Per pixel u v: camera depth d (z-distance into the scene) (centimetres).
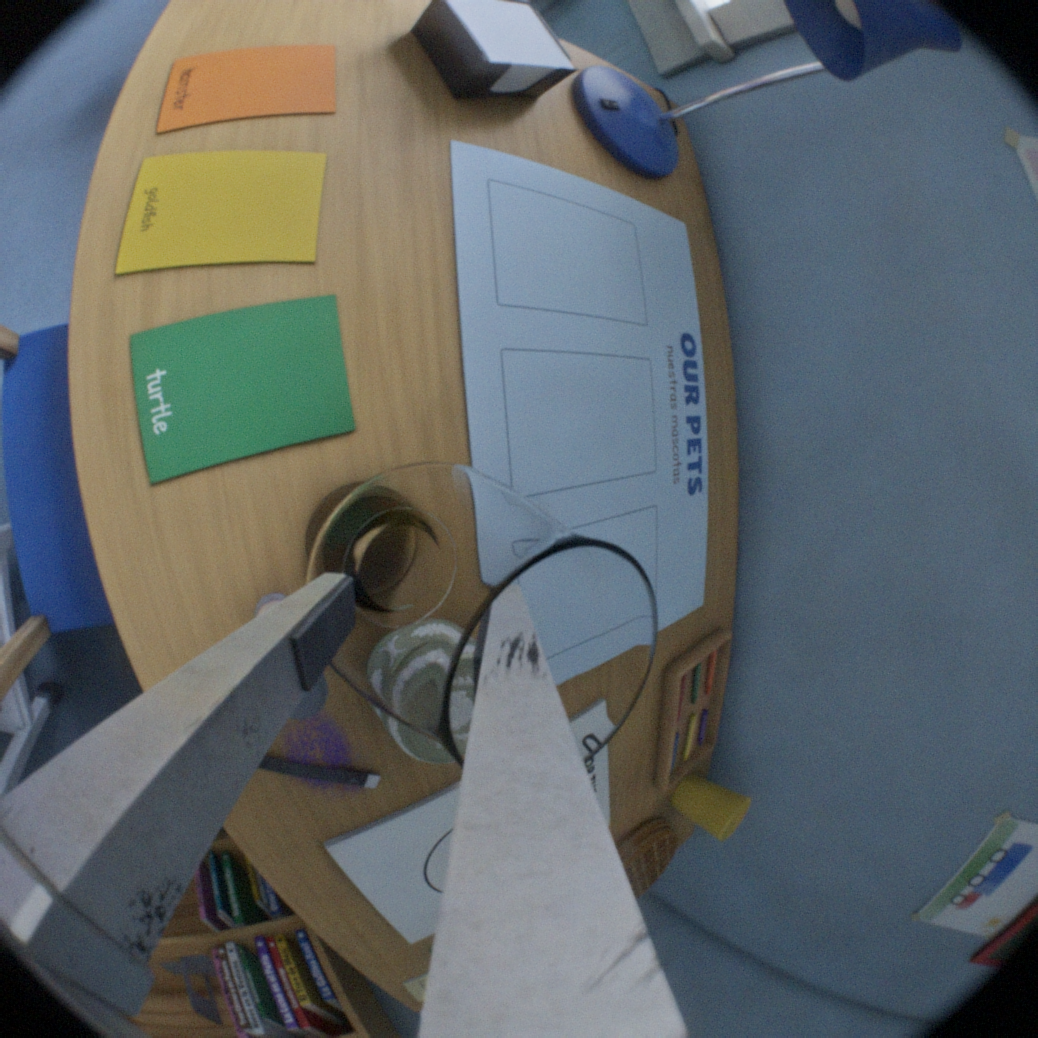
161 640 18.3
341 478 23.7
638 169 32.9
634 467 37.0
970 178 14.8
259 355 19.8
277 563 22.1
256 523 21.2
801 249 35.8
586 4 39.1
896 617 35.5
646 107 30.3
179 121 12.7
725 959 55.0
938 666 30.6
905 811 31.8
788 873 48.0
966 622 27.7
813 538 44.0
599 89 27.7
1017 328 17.6
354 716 25.6
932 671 31.3
